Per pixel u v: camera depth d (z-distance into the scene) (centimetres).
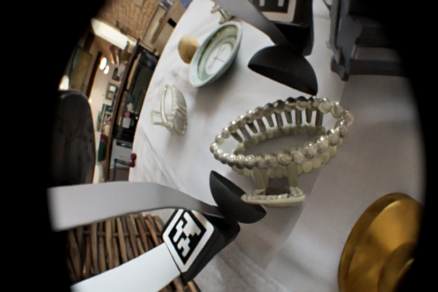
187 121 17.1
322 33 7.1
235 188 8.9
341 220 6.3
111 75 373.7
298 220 8.1
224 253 11.2
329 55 7.0
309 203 7.7
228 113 12.6
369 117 5.3
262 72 6.5
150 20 112.1
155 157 23.1
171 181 17.8
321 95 7.6
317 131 7.2
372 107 5.1
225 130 8.3
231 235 5.6
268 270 8.8
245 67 11.9
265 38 10.7
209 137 13.9
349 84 6.2
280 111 6.6
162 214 19.7
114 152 86.3
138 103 195.5
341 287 5.1
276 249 8.7
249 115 7.5
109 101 419.1
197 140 15.1
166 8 61.8
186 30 26.0
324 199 7.2
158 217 19.6
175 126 17.3
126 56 93.6
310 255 7.2
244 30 12.6
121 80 93.8
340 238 6.2
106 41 168.0
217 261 11.7
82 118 6.8
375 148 5.1
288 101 6.1
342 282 5.1
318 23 7.2
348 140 6.4
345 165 6.5
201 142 14.6
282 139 9.3
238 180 11.2
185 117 16.1
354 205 5.9
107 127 96.3
